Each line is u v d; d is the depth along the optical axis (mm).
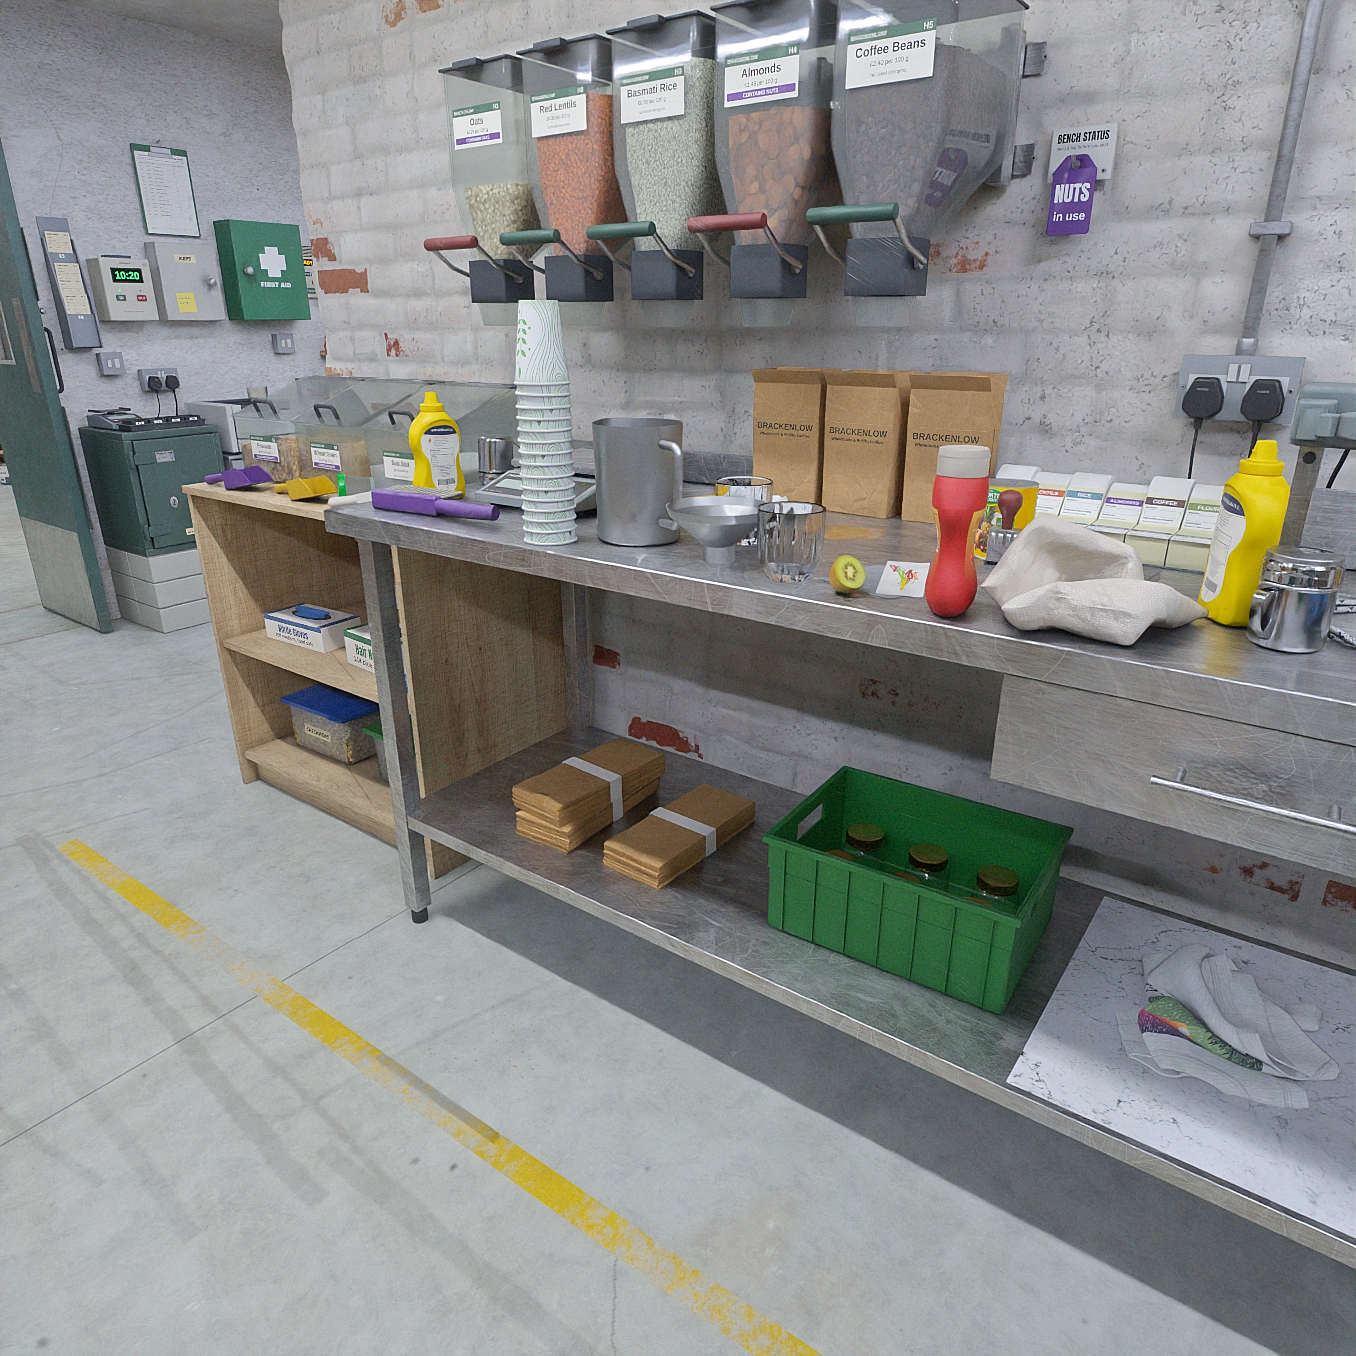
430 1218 1310
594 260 1564
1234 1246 1265
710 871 1662
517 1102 1507
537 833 1754
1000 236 1444
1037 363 1462
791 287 1371
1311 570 877
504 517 1554
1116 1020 1303
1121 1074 1209
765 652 1947
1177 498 1276
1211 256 1286
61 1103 1502
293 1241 1277
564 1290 1212
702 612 2012
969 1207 1325
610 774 1817
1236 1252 1256
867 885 1375
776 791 1945
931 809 1593
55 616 4012
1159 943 1464
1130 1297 1199
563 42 1431
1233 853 1508
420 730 1977
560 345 1278
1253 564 963
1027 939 1361
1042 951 1448
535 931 1931
